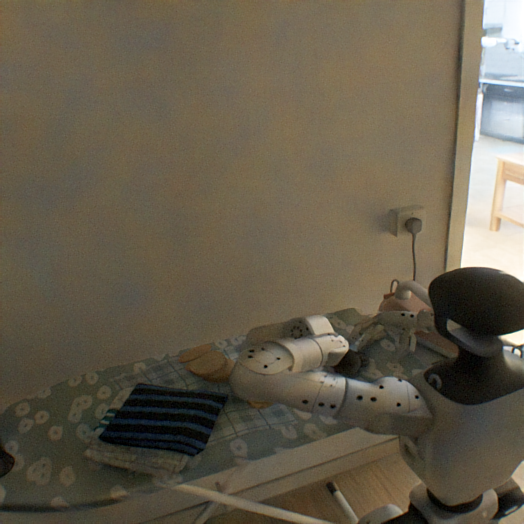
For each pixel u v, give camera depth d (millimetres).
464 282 643
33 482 833
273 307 1300
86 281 1075
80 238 1027
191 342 1255
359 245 1311
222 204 1112
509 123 6146
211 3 911
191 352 1099
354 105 1118
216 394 984
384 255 1359
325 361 761
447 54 1145
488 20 6286
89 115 924
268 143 1085
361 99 1118
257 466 1580
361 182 1222
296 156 1124
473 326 620
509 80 6102
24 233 979
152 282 1136
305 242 1243
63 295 1070
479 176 4972
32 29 824
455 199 1346
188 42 929
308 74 1045
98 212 1016
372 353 1136
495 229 3649
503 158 3335
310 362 740
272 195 1148
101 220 1026
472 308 619
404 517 892
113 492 811
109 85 913
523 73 6420
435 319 692
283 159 1116
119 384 1072
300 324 810
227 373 1063
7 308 1036
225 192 1101
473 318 618
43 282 1040
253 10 944
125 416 921
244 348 903
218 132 1032
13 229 967
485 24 6316
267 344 723
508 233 3631
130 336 1181
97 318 1126
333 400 664
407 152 1231
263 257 1217
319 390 665
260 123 1057
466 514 850
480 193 4488
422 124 1209
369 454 1762
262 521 1581
